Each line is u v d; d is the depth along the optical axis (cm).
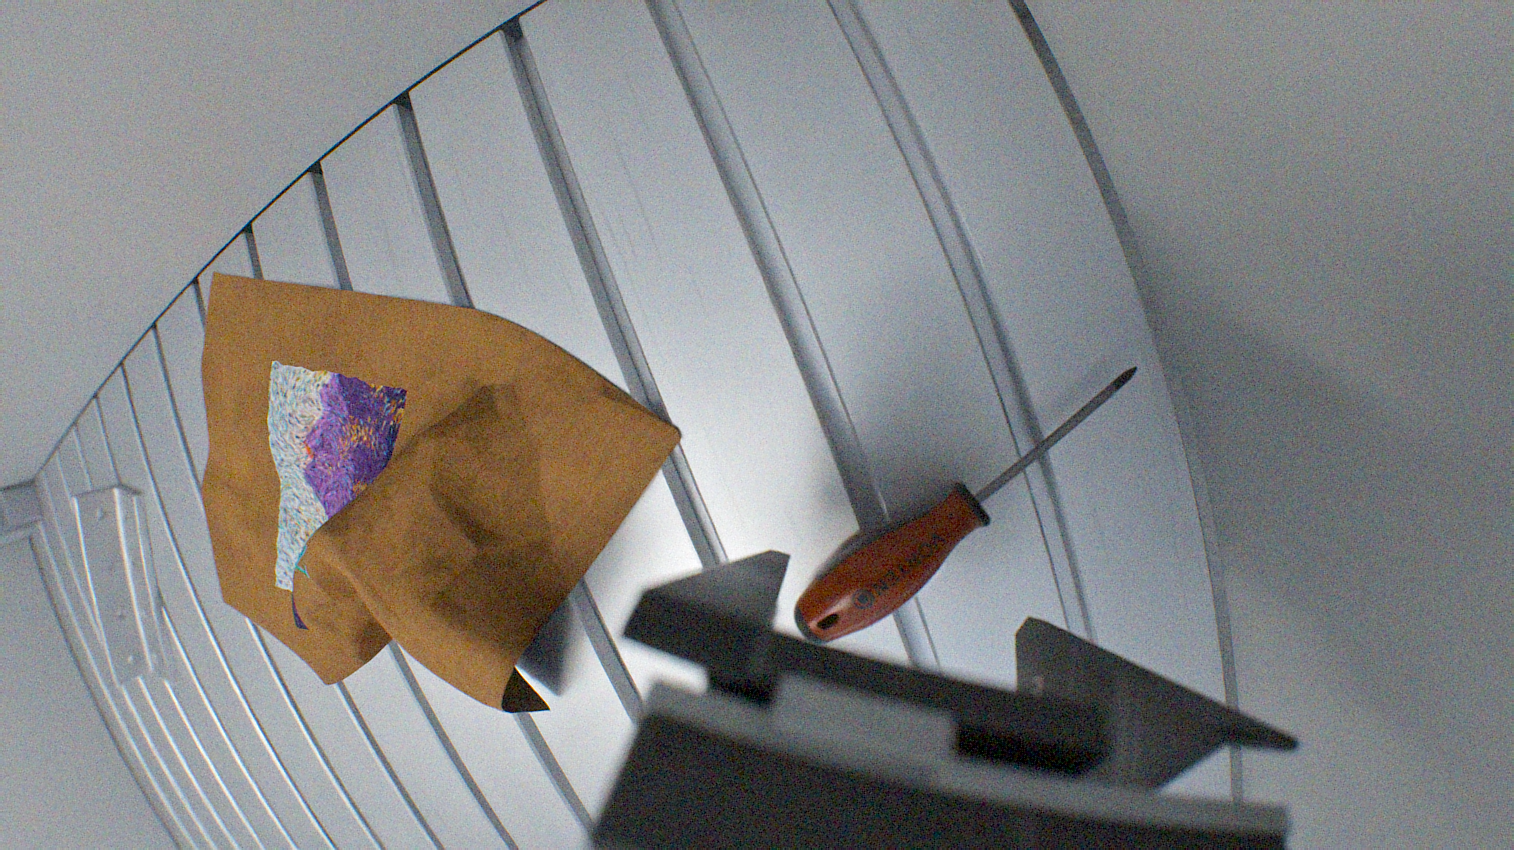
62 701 34.1
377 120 22.2
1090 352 18.6
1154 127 13.7
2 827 23.2
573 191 22.3
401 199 22.4
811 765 6.6
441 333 22.7
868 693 7.0
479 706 25.3
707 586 9.7
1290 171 9.4
